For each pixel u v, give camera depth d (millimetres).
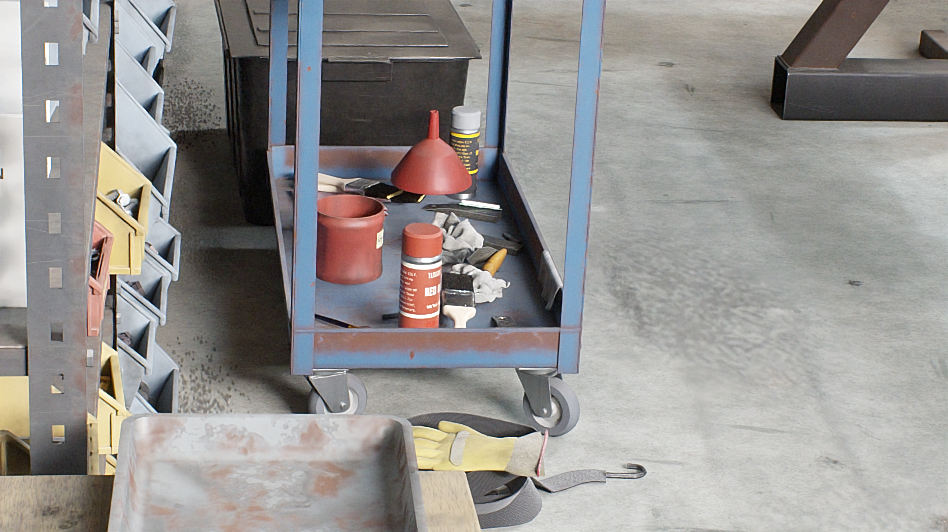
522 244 4028
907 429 3733
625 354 3969
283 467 1469
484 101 5364
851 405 3813
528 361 3535
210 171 4780
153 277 2768
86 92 2026
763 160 5048
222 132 5035
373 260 3834
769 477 3537
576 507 3406
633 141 5130
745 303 4227
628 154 5038
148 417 1470
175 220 4488
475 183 4263
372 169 4335
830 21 5273
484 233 4097
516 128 5177
